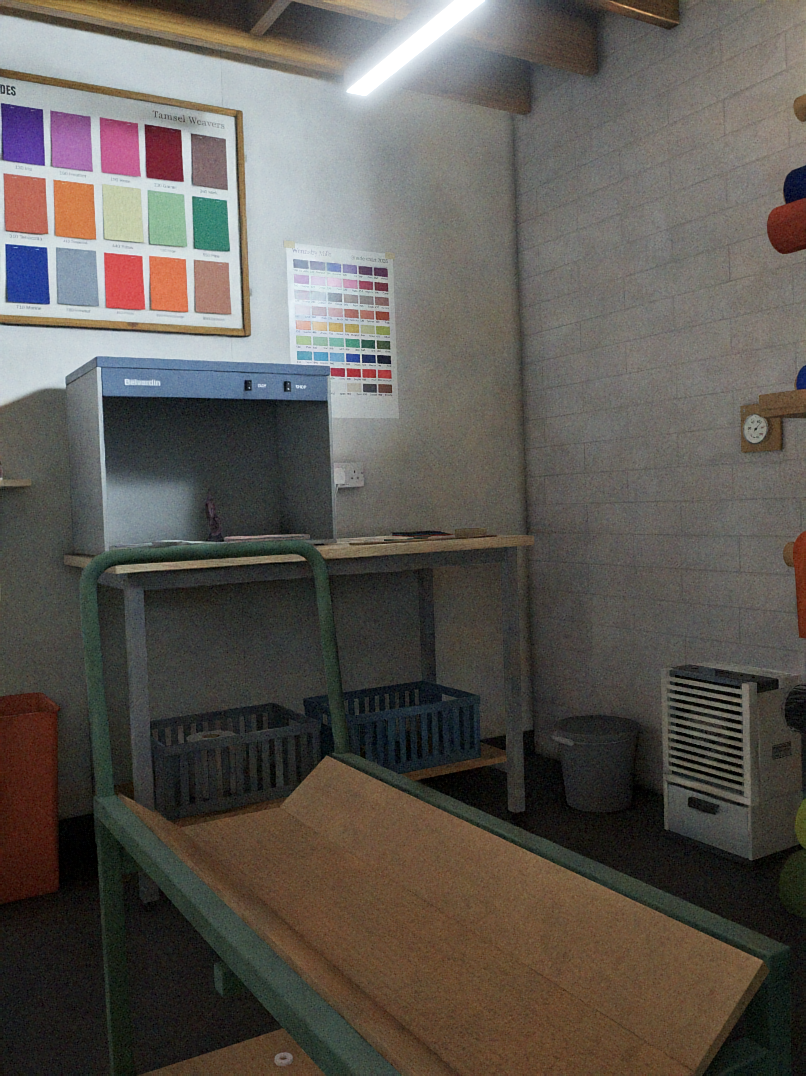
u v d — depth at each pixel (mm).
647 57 3100
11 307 2785
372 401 3415
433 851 1259
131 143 2956
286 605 3253
